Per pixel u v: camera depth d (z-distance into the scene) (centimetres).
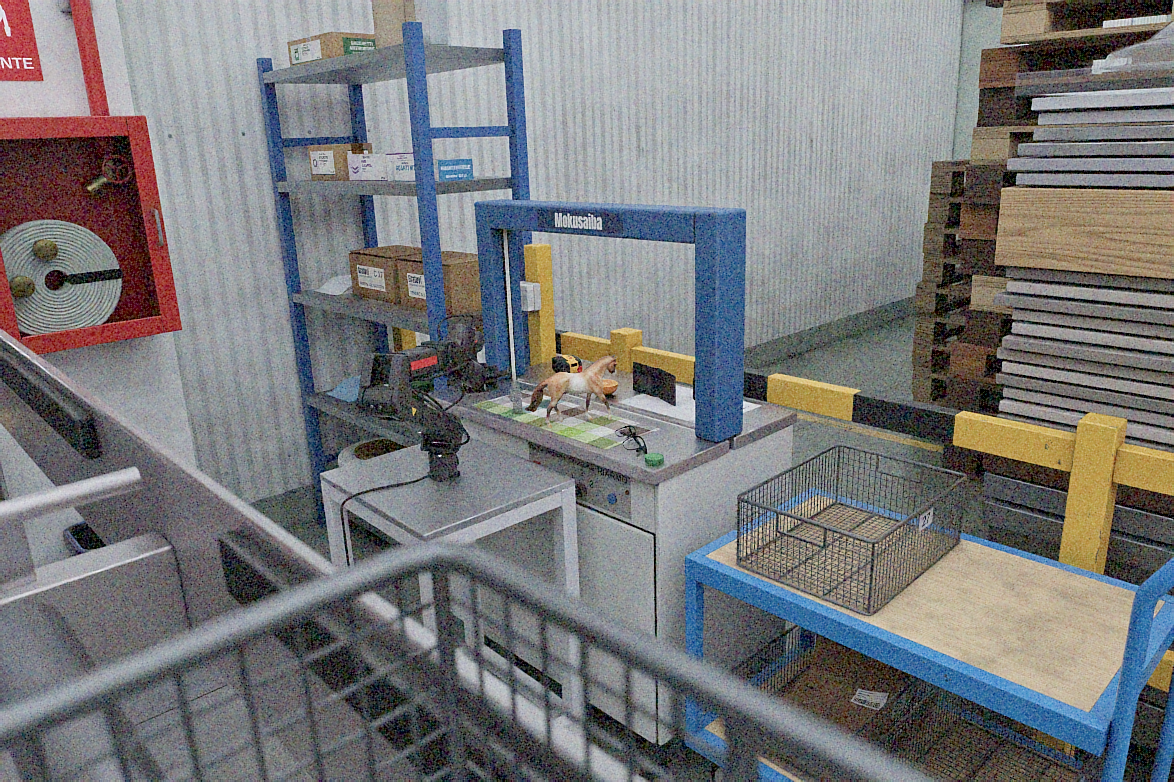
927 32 613.7
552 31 380.1
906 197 637.9
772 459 200.0
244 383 312.2
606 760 26.1
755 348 534.8
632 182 432.9
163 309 229.6
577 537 193.8
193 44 278.8
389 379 158.1
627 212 187.3
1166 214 156.5
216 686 236.9
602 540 187.3
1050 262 173.3
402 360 158.2
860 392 197.3
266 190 304.0
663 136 442.5
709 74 458.5
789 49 503.9
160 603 57.0
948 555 168.3
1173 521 168.2
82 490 53.4
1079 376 175.5
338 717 40.9
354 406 305.3
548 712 19.9
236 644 18.0
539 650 19.8
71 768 16.4
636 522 179.4
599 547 188.6
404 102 335.4
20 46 213.5
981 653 136.4
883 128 594.8
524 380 239.0
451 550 20.9
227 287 301.4
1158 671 160.5
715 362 178.4
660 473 170.8
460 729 22.6
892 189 620.3
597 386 196.9
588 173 410.0
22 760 37.7
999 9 628.8
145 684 16.8
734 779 15.5
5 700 41.1
